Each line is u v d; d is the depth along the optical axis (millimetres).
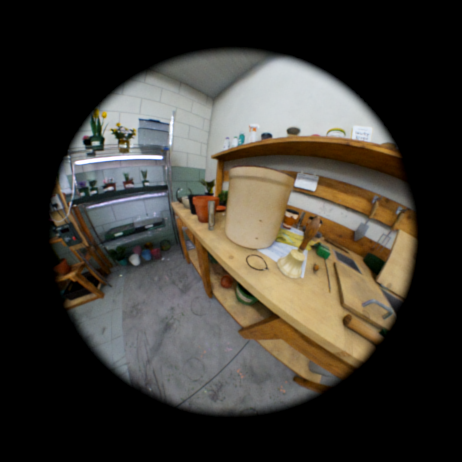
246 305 644
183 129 757
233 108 577
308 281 175
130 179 602
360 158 156
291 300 136
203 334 491
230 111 617
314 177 407
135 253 862
